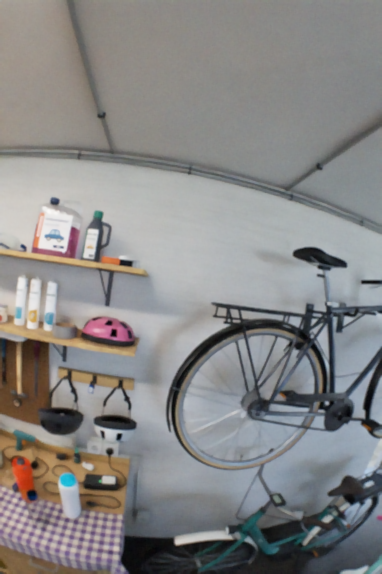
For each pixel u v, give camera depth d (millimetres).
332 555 818
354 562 678
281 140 763
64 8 255
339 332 1231
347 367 1255
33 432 968
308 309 1192
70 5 243
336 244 1230
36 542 405
